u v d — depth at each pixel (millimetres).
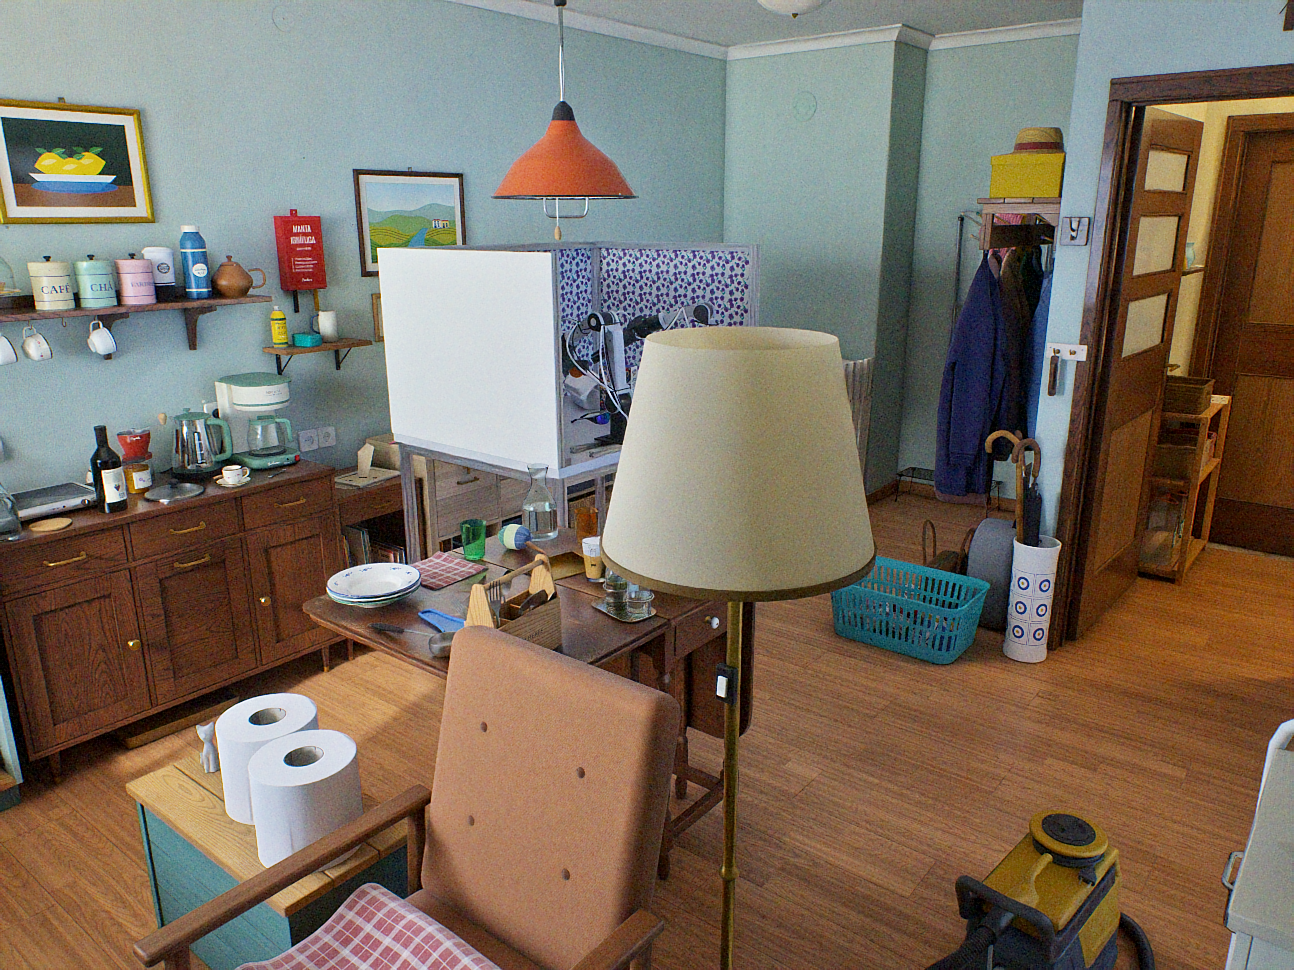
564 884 1614
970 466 3828
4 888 2459
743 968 2189
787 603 4239
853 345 5468
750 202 5682
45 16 2886
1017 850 2064
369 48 3753
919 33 5032
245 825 1979
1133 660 3686
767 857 2566
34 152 2917
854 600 4083
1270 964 1132
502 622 2002
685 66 5290
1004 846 2606
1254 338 4673
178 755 3063
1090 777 2923
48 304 2880
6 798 2782
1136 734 3164
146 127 3162
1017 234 3901
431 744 3121
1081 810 2762
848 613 3956
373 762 3019
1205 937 2276
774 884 2462
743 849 2598
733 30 5004
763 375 1013
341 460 3974
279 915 1801
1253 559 4754
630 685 1586
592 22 4633
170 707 3348
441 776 1808
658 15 4619
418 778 2932
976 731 3186
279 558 3328
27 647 2731
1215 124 4513
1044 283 3906
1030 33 4901
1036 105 4979
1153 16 3104
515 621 1964
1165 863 2536
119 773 2965
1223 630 3948
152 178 3204
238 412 3442
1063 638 3792
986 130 5161
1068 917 1883
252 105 3427
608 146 4915
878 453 5659
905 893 2428
